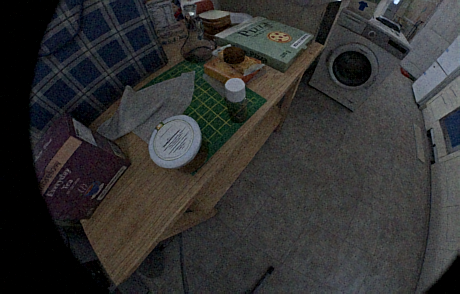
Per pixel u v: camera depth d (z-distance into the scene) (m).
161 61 0.332
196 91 0.305
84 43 0.142
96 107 0.219
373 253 0.633
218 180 0.654
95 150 0.125
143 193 0.176
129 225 0.142
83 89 0.176
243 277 0.551
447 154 0.862
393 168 1.027
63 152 0.081
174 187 0.192
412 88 1.942
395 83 1.886
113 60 0.214
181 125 0.184
